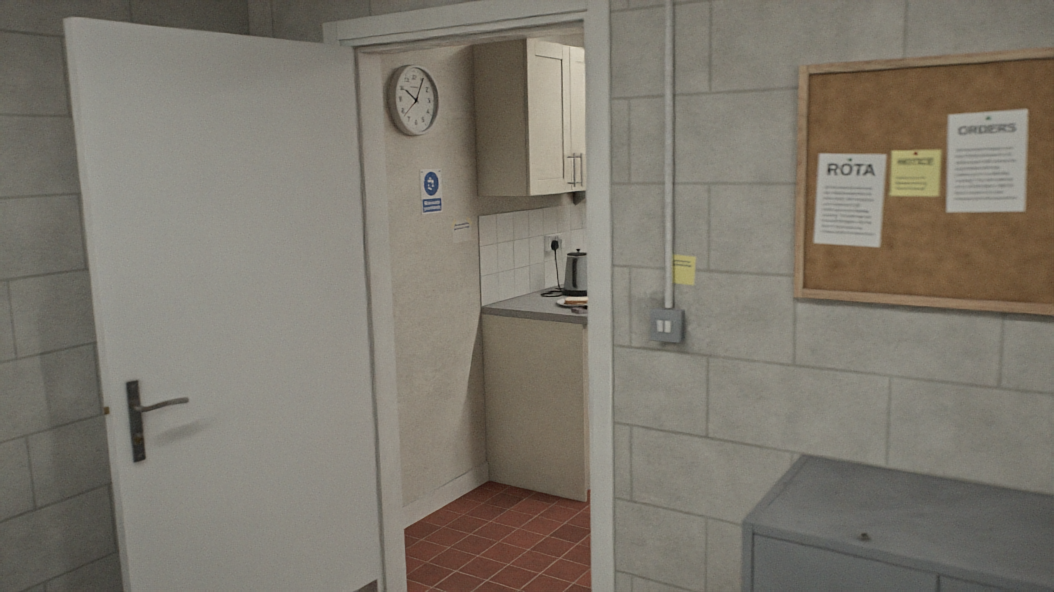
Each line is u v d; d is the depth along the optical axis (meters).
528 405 4.216
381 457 3.039
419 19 2.586
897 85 1.905
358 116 2.854
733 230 2.171
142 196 2.236
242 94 2.445
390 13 2.643
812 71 1.990
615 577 2.517
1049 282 1.803
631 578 2.487
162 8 2.726
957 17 1.836
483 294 4.287
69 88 2.494
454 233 4.069
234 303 2.477
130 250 2.222
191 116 2.327
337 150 2.730
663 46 2.201
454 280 4.095
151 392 2.298
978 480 1.947
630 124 2.282
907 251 1.944
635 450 2.418
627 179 2.310
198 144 2.350
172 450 2.359
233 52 2.412
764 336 2.168
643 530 2.442
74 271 2.542
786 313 2.129
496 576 3.420
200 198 2.367
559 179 4.247
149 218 2.256
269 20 2.951
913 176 1.913
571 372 4.053
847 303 2.046
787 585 1.752
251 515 2.579
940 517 1.774
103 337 2.192
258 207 2.516
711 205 2.193
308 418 2.720
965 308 1.889
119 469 2.244
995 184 1.829
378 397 3.005
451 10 2.519
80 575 2.618
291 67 2.569
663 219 2.270
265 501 2.615
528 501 4.146
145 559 2.321
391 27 2.648
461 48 4.025
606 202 2.336
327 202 2.714
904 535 1.696
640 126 2.267
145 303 2.265
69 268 2.529
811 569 1.720
